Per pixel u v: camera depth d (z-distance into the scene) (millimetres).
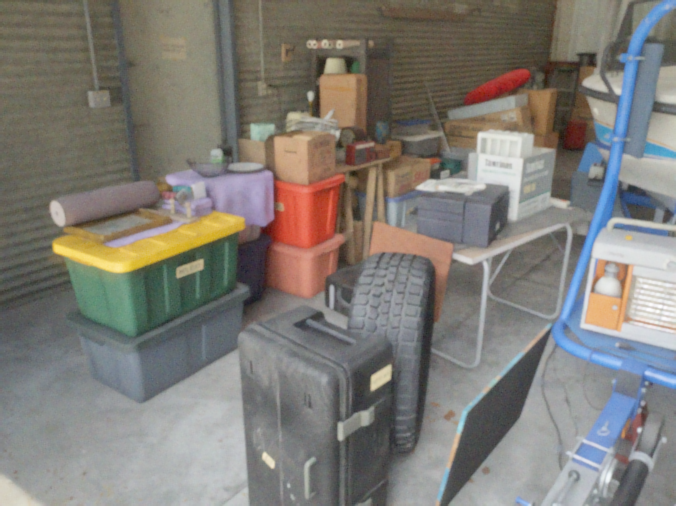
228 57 4463
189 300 2736
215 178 3210
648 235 2152
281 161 3482
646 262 2031
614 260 2090
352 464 1717
